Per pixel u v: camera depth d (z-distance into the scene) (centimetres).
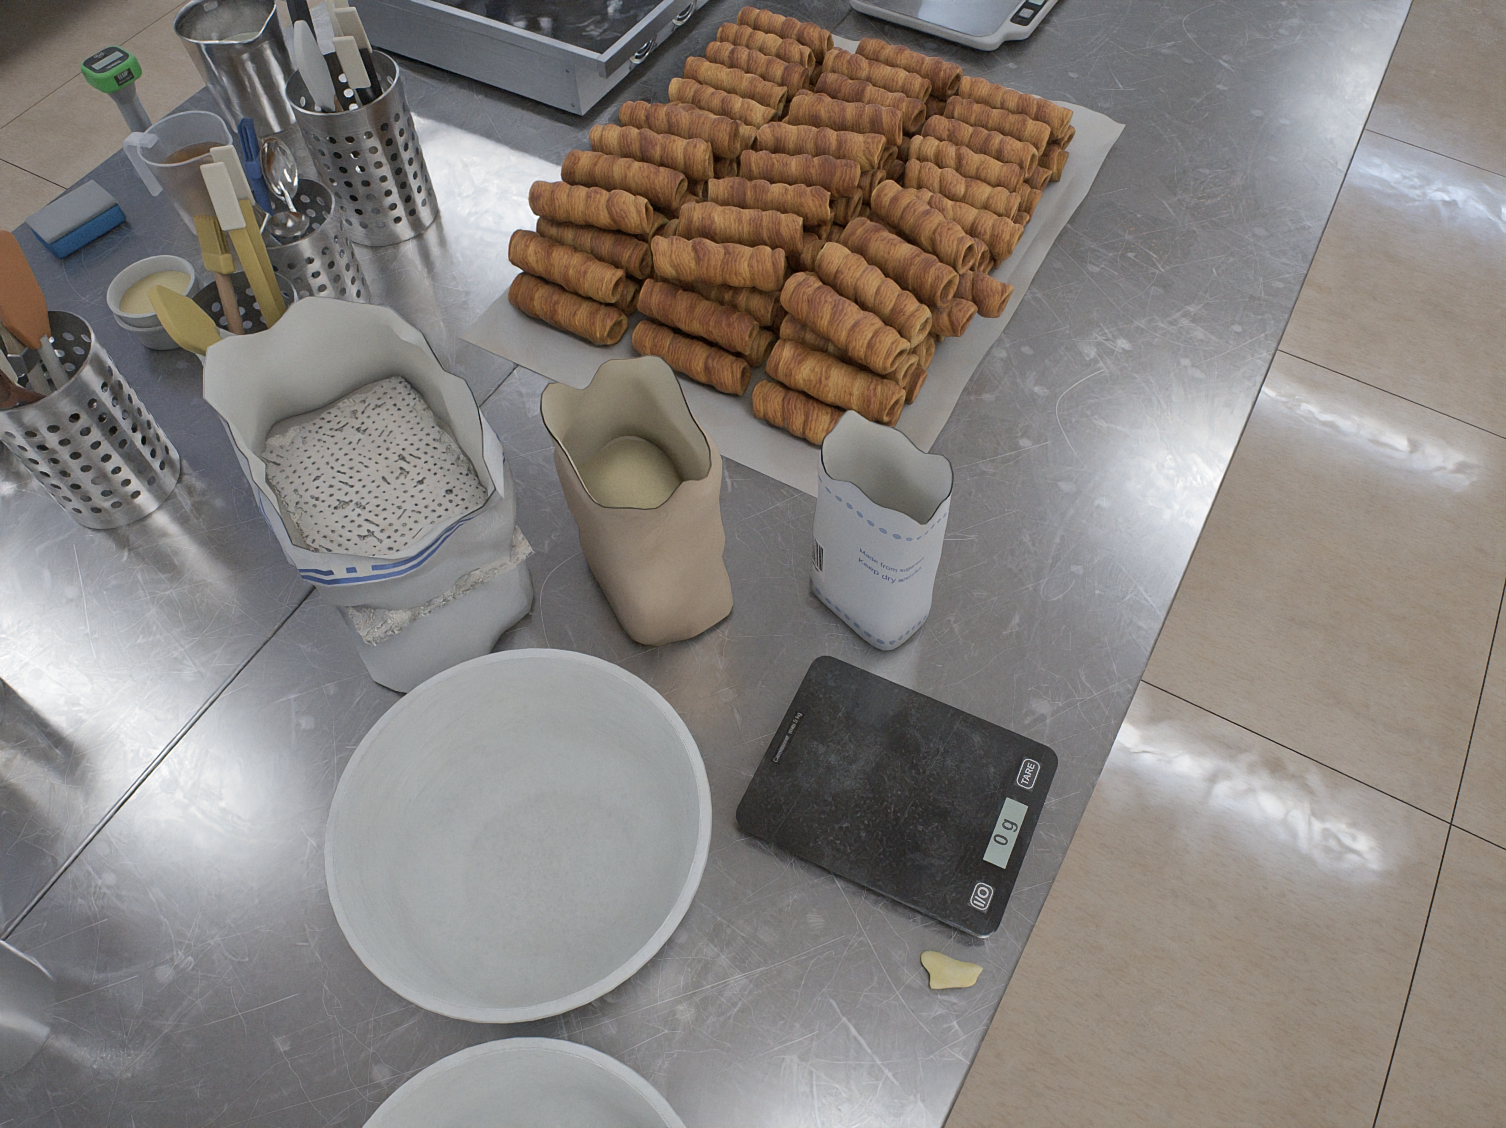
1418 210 254.7
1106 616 97.8
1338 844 172.0
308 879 85.6
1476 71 286.4
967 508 104.3
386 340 96.7
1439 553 201.8
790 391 106.7
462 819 86.6
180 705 94.0
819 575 95.4
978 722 90.1
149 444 101.9
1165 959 163.0
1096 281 120.9
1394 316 235.5
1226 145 134.0
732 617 98.2
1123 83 141.1
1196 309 118.5
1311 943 163.7
